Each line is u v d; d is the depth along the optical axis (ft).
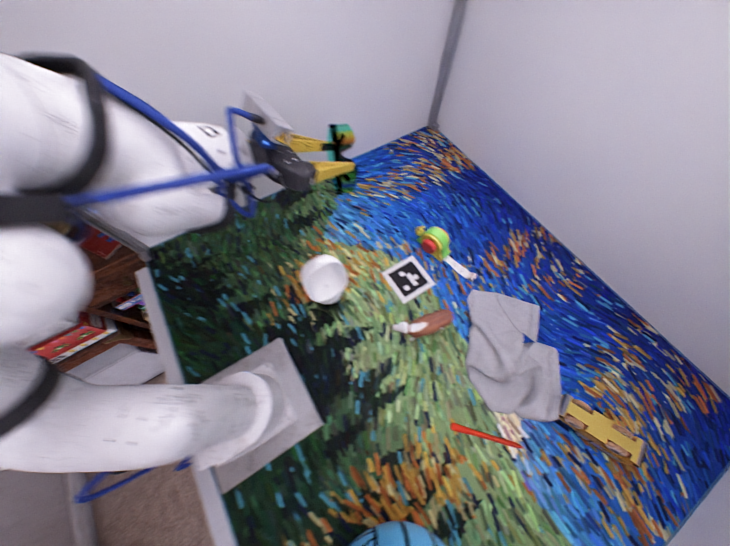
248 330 1.850
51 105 0.487
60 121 0.498
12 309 0.427
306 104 1.892
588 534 1.412
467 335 1.853
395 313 1.915
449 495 1.475
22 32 1.037
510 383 1.690
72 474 3.775
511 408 1.617
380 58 1.922
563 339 1.849
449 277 2.041
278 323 1.874
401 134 2.680
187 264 2.062
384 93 2.179
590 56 1.464
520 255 2.131
